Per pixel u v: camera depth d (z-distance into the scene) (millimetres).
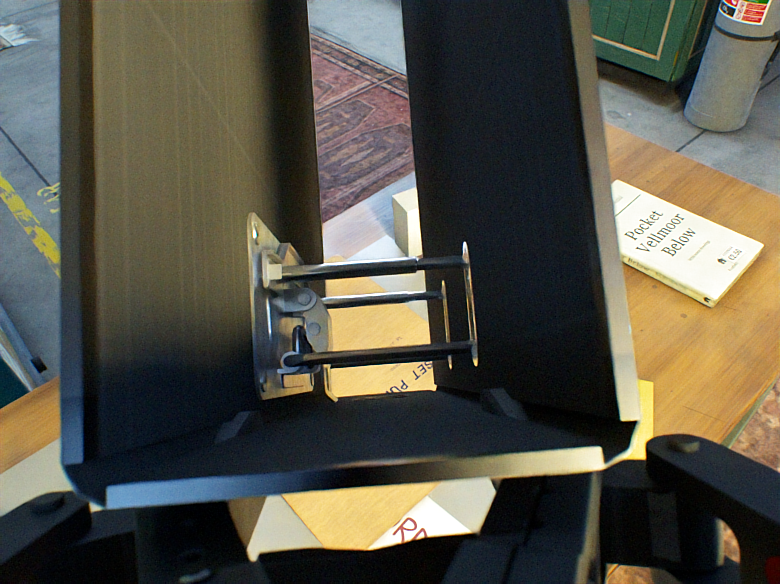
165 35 116
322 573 77
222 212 148
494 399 141
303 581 75
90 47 84
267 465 80
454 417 137
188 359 115
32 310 1746
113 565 100
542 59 95
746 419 877
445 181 238
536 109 100
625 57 2325
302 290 223
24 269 1870
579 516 73
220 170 149
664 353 585
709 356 579
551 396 105
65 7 81
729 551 1180
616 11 2264
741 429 902
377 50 2773
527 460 73
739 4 1896
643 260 653
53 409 580
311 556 83
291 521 490
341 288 662
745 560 84
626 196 728
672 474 97
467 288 198
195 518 82
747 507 82
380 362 268
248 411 149
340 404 259
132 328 90
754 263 661
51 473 532
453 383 267
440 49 222
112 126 89
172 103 117
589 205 79
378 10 3086
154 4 111
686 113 2233
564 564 60
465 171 184
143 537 78
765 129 2165
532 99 102
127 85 96
